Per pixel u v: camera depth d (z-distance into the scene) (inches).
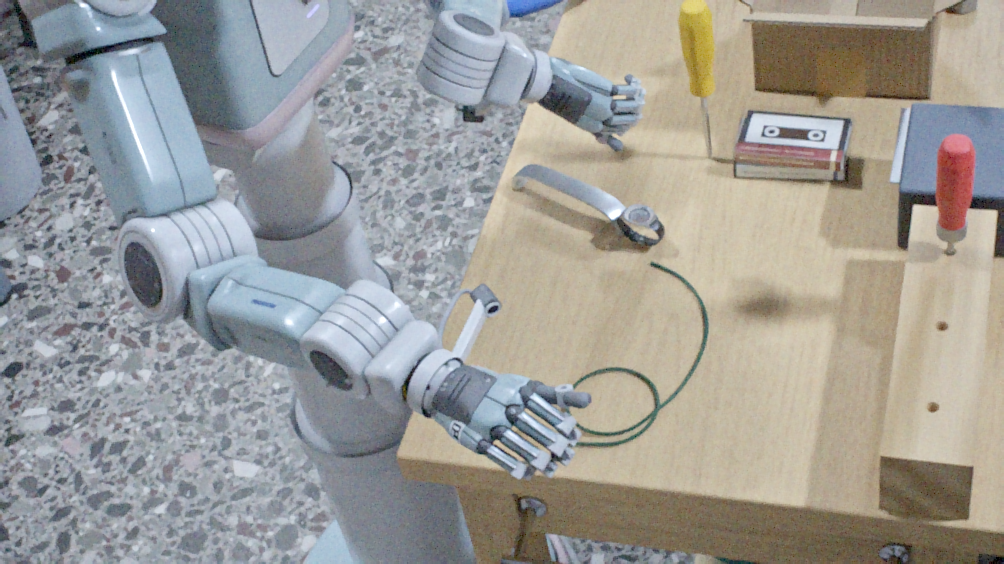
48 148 117.55
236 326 43.88
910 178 56.12
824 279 57.46
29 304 106.50
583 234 60.79
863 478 51.41
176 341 102.19
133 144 45.43
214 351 101.10
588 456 53.61
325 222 59.68
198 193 46.48
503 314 58.58
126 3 45.56
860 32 61.40
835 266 57.81
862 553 54.94
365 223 107.12
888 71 62.43
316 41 54.75
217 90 52.05
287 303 42.59
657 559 85.85
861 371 54.38
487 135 111.42
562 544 81.73
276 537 90.51
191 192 46.31
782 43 62.73
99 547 91.85
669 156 63.05
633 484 52.58
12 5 131.02
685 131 63.91
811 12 67.63
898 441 48.82
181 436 96.68
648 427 53.95
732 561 75.51
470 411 38.86
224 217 46.45
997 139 56.81
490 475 54.19
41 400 100.39
